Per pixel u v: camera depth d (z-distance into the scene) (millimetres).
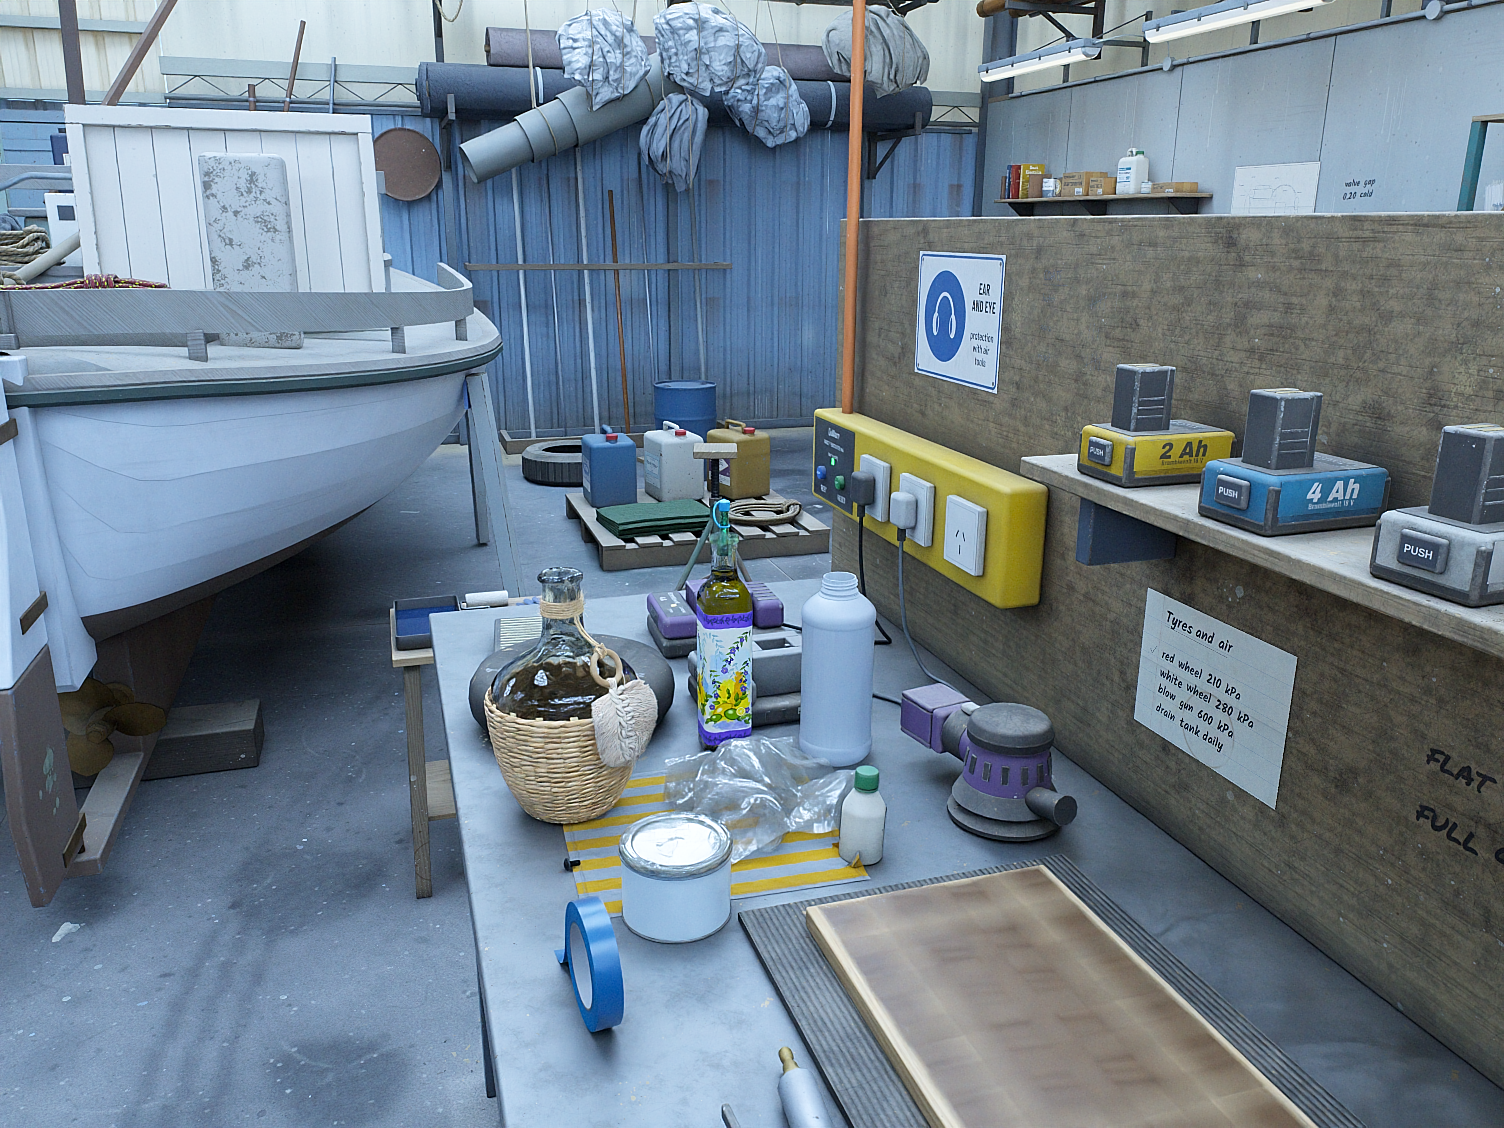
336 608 4674
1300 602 990
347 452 2908
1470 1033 862
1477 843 843
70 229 4034
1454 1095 836
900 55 7216
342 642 4295
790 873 1117
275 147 3247
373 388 2895
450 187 7666
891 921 992
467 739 1405
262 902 2646
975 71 8744
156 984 2359
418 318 3165
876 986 906
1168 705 1173
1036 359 1359
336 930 2543
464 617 1842
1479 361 810
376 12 7424
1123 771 1258
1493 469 691
